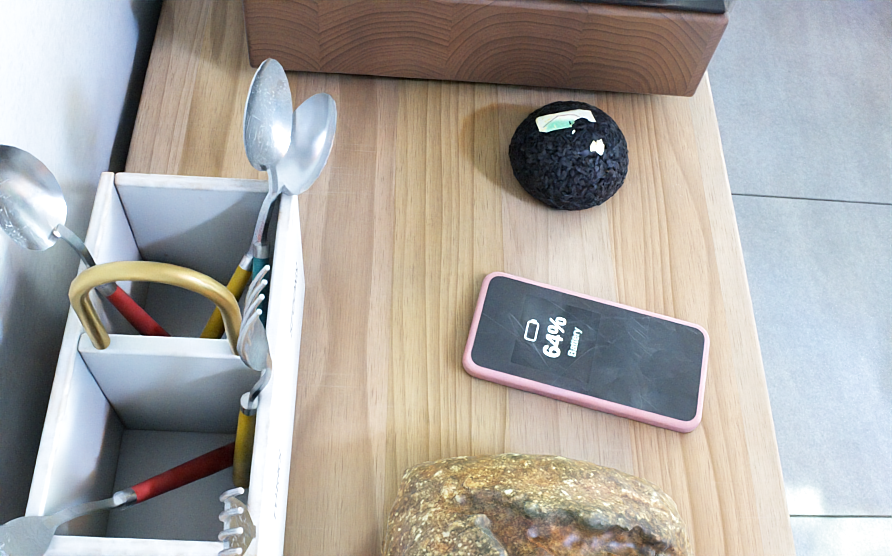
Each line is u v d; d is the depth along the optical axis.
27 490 0.501
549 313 0.579
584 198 0.614
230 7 0.698
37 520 0.382
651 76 0.654
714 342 0.593
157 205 0.491
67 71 0.536
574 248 0.619
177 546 0.386
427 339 0.574
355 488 0.523
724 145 1.728
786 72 1.843
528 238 0.619
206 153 0.628
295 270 0.505
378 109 0.662
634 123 0.679
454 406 0.554
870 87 1.847
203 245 0.527
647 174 0.656
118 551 0.382
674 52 0.632
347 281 0.589
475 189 0.635
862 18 1.951
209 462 0.476
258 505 0.398
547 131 0.609
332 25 0.610
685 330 0.583
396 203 0.623
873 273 1.615
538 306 0.581
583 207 0.622
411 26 0.611
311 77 0.671
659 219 0.637
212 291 0.380
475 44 0.626
